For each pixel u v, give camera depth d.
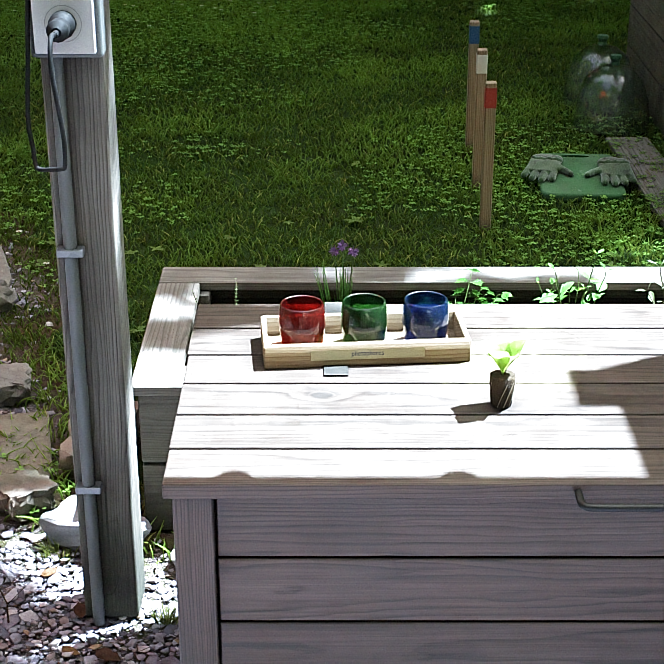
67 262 2.192
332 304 2.275
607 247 4.023
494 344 1.956
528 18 6.514
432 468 1.819
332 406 1.970
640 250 3.999
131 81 5.559
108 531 2.406
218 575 1.867
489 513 1.826
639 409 1.961
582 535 1.839
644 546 1.845
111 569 2.436
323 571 1.861
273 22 6.433
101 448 2.343
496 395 1.952
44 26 2.023
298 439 1.887
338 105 5.315
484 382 2.037
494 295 2.887
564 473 1.807
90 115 2.122
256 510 1.825
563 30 6.317
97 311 2.247
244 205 4.338
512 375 1.951
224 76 5.615
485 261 3.923
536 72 5.711
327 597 1.877
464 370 2.070
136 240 4.060
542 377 2.049
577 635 1.900
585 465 1.825
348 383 2.038
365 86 5.527
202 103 5.311
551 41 6.182
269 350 2.062
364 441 1.882
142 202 4.333
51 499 2.767
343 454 1.851
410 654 1.913
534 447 1.869
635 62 5.409
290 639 1.903
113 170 2.181
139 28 6.338
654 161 4.662
